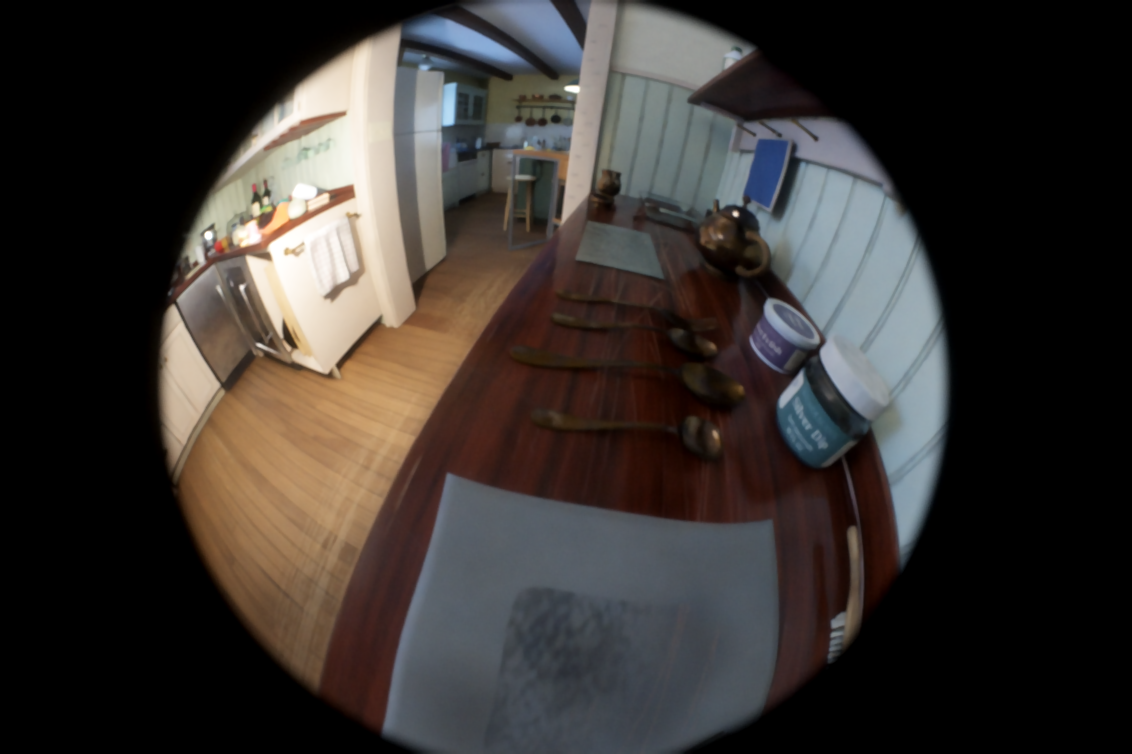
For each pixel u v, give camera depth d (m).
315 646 0.453
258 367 1.298
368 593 0.112
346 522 0.861
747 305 0.388
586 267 0.386
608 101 0.624
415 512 0.153
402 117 1.046
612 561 0.145
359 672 0.072
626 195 0.881
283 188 0.937
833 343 0.159
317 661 0.405
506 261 2.362
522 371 0.240
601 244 0.459
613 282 0.364
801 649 0.081
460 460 0.181
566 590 0.132
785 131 0.278
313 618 0.539
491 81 3.086
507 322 0.283
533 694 0.086
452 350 1.558
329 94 0.449
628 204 0.757
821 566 0.127
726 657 0.095
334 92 0.464
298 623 0.490
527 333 0.274
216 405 1.010
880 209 0.129
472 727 0.064
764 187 0.395
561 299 0.320
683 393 0.241
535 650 0.106
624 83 0.554
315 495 0.896
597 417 0.216
